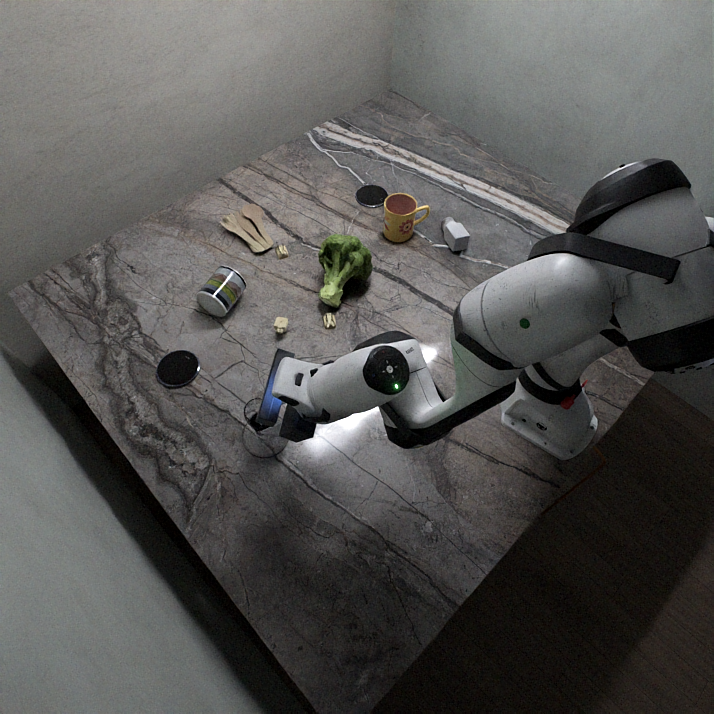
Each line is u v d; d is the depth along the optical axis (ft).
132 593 2.371
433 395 2.467
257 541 3.047
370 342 2.405
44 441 3.185
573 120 5.221
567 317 1.532
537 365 3.012
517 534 3.103
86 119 4.185
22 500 1.952
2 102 3.669
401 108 5.572
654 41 4.264
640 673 4.751
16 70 3.609
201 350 3.780
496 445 3.421
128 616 2.053
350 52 5.869
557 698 4.632
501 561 5.288
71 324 3.883
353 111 5.518
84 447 4.626
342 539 3.066
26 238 4.437
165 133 4.800
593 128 5.120
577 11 4.555
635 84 4.581
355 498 3.204
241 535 3.063
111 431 3.410
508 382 1.960
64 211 4.543
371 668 2.700
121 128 4.454
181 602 3.255
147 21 4.053
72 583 1.767
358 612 2.849
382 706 4.573
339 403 2.300
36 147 4.034
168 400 3.548
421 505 3.189
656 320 1.524
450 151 5.167
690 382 6.152
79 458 3.916
